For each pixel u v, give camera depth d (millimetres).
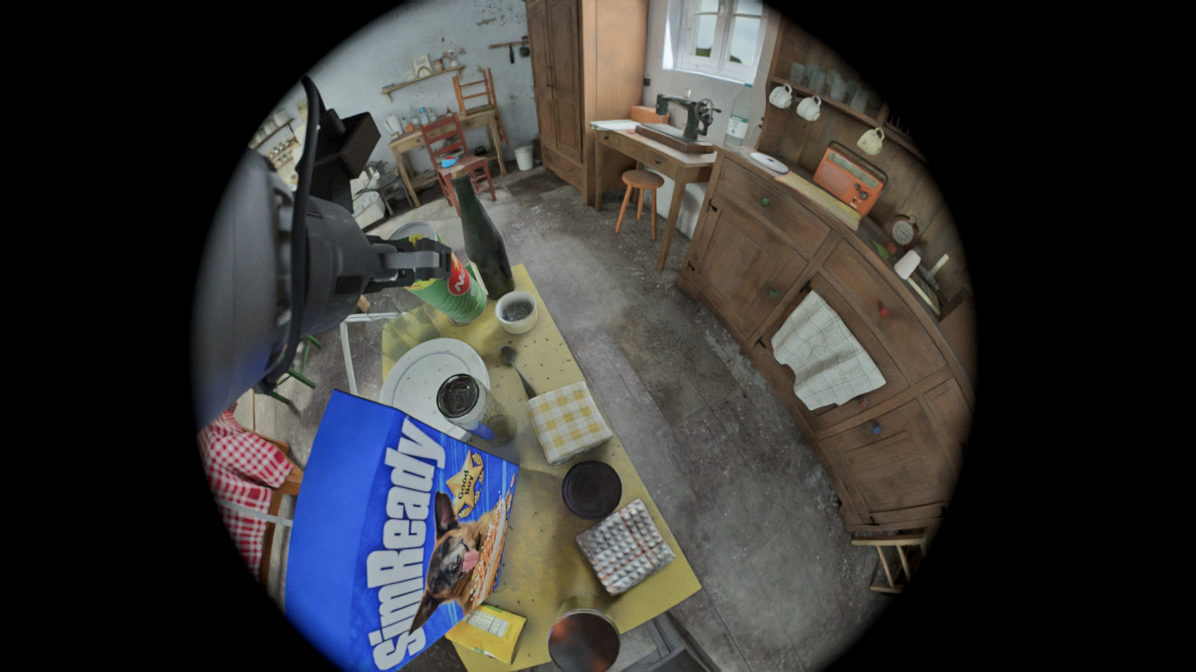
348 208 103
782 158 821
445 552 177
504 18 1276
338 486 105
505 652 198
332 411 129
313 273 68
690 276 1400
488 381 455
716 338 1349
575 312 1452
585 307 1469
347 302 100
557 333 532
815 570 694
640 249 1739
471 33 1306
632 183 1422
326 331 1474
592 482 290
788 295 857
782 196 683
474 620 226
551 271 1632
